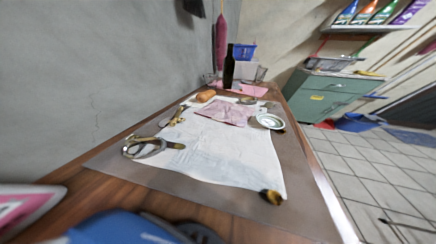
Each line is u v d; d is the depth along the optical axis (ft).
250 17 3.197
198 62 1.766
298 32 3.204
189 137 0.834
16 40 0.418
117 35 0.698
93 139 0.745
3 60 0.407
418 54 2.849
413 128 4.734
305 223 0.437
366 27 2.472
